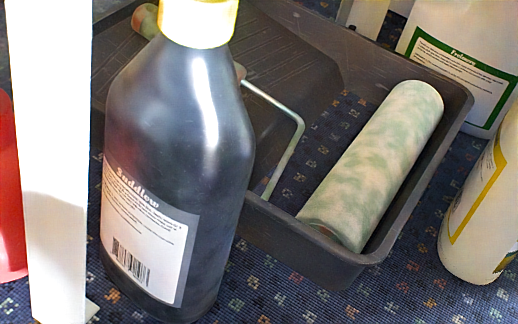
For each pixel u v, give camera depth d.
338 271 0.475
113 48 0.587
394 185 0.537
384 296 0.506
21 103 0.282
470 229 0.505
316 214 0.480
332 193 0.498
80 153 0.279
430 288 0.521
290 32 0.696
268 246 0.506
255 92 0.588
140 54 0.345
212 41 0.315
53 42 0.247
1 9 0.674
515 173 0.456
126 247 0.422
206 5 0.300
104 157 0.400
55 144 0.285
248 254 0.508
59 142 0.283
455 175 0.630
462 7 0.622
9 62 0.615
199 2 0.300
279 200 0.557
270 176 0.576
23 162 0.309
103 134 0.536
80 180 0.291
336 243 0.455
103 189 0.419
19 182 0.427
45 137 0.286
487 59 0.625
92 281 0.462
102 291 0.457
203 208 0.362
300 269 0.501
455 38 0.632
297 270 0.504
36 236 0.344
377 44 0.661
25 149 0.301
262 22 0.691
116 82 0.365
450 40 0.636
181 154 0.341
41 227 0.335
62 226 0.323
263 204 0.467
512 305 0.526
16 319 0.429
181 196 0.358
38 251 0.352
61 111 0.269
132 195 0.386
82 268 0.336
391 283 0.517
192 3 0.299
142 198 0.379
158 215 0.378
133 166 0.370
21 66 0.267
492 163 0.478
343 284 0.490
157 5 0.650
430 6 0.641
